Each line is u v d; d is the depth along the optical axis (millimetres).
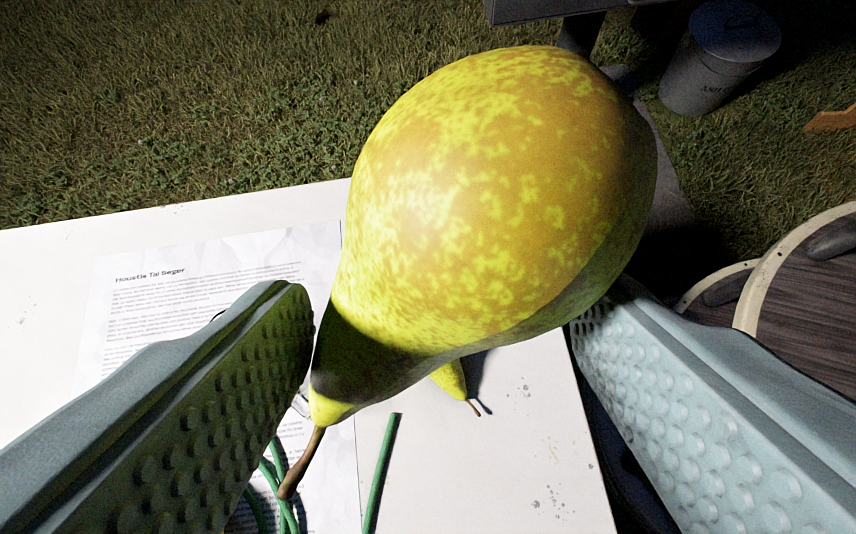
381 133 71
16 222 1356
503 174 58
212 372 59
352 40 1587
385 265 70
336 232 485
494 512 374
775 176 1263
